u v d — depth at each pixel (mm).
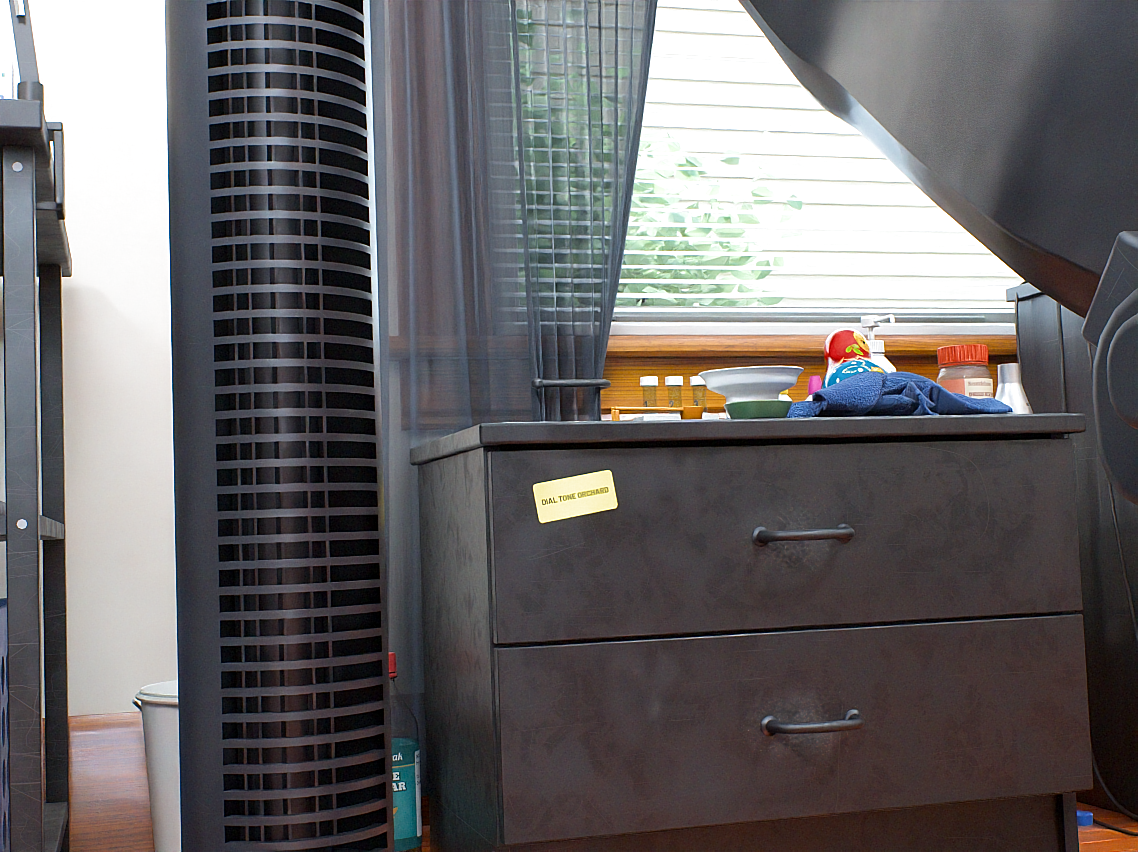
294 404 1029
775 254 2221
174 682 1762
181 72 1018
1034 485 1721
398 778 1808
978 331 2294
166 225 1972
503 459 1555
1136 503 587
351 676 1096
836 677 1636
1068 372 2075
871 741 1642
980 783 1673
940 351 1879
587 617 1566
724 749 1596
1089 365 1992
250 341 984
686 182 2191
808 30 909
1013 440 1718
